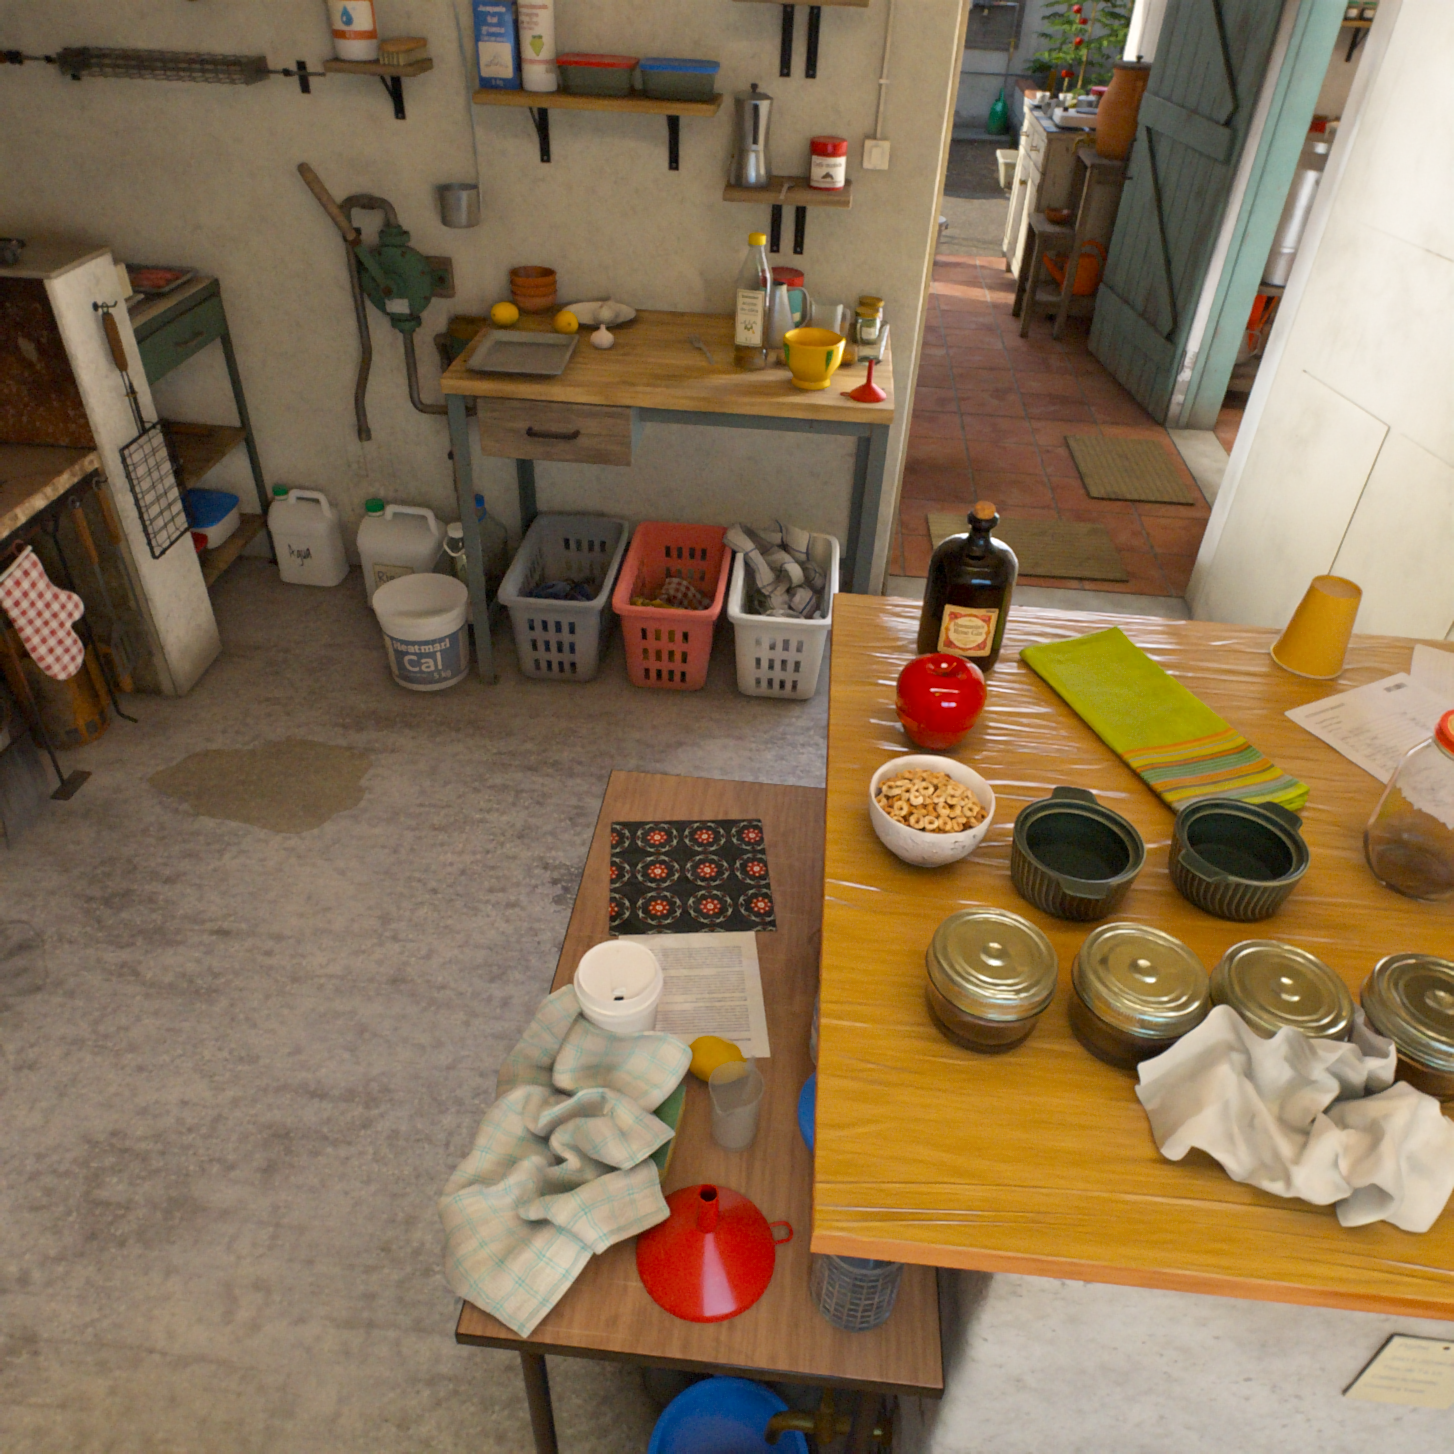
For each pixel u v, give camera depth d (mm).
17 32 2694
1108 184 5114
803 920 1402
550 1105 1124
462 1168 1102
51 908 2325
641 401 2482
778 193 2566
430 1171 1886
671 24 2560
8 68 2744
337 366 3128
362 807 2608
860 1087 913
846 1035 954
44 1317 1676
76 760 2706
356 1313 1697
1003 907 1081
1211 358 4484
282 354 3121
